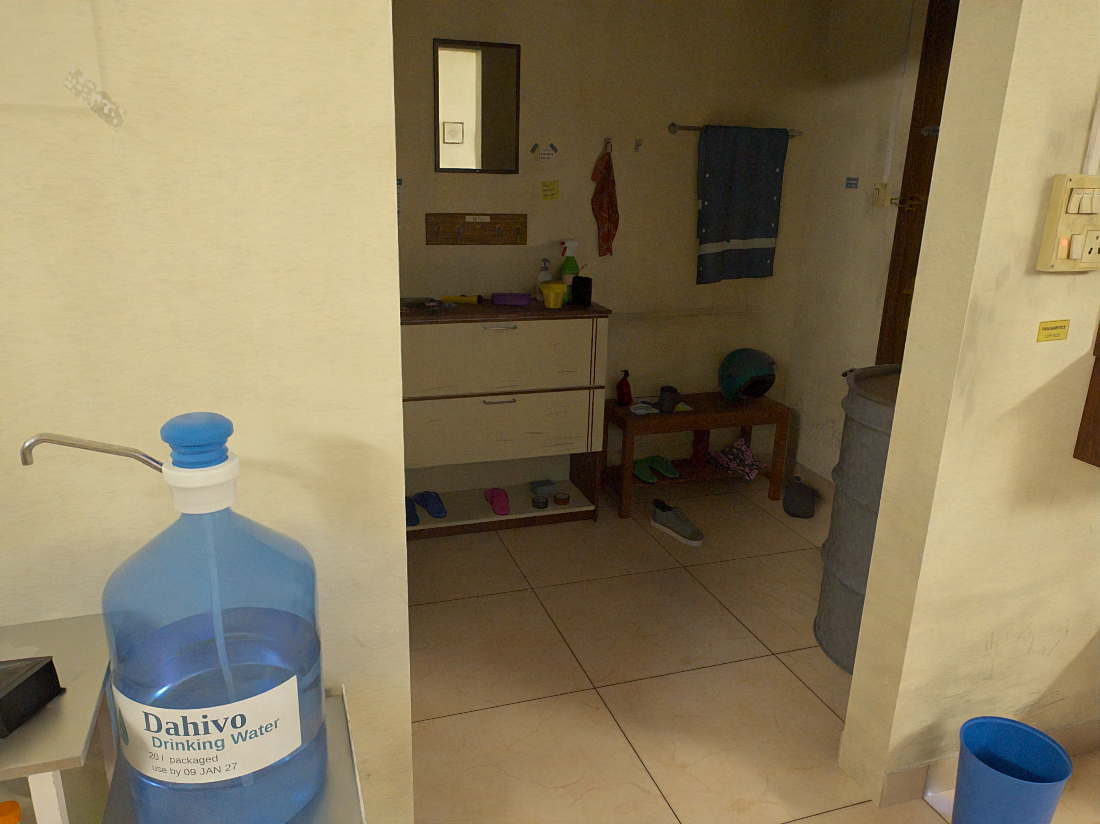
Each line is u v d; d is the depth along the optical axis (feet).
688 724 7.390
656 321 12.145
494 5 10.151
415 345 9.891
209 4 3.491
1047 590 6.398
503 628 8.828
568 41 10.564
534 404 10.624
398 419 4.296
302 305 3.973
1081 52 5.019
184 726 3.321
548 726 7.312
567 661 8.275
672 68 11.109
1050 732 6.918
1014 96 4.954
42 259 3.566
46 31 3.338
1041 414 5.815
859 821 6.342
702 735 7.252
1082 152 5.248
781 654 8.497
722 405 12.022
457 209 10.730
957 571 6.006
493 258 11.075
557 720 7.394
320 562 4.387
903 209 10.519
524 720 7.382
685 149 11.507
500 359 10.294
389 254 4.035
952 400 5.505
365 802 4.925
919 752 6.469
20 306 3.591
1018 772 6.253
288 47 3.634
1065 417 5.902
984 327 5.409
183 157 3.626
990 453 5.764
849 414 7.880
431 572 9.982
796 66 11.684
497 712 7.479
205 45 3.530
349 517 4.366
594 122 10.980
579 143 10.997
